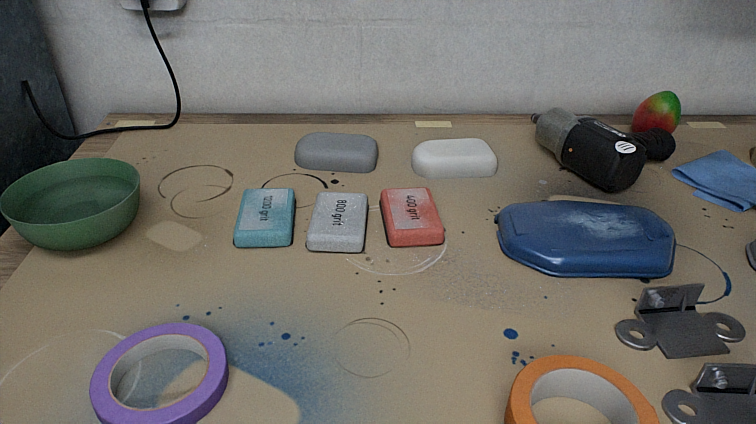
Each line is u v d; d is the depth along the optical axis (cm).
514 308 55.6
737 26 88.8
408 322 53.6
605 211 66.0
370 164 76.9
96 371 45.7
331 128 89.0
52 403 45.2
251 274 59.0
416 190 69.2
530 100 94.7
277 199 66.8
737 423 44.4
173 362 49.0
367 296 56.6
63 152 87.5
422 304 55.8
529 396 42.4
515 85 93.0
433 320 53.9
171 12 84.0
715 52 91.2
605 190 74.9
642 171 79.5
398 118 92.8
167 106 92.6
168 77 89.8
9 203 60.6
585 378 45.0
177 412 42.6
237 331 52.2
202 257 61.2
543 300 56.6
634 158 70.9
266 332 52.2
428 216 64.5
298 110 94.0
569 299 56.8
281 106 93.5
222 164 78.5
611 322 54.2
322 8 84.6
